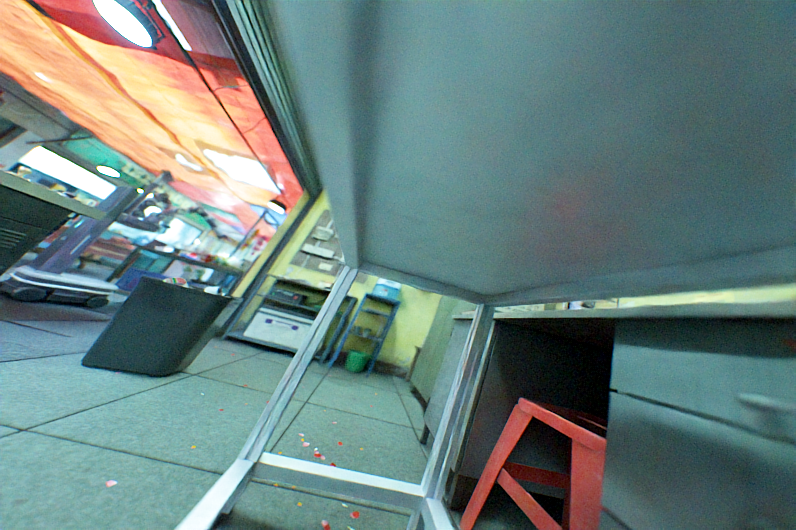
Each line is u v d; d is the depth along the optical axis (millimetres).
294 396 1151
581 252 310
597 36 111
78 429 596
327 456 752
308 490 595
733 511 240
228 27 1227
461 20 118
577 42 115
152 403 789
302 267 2422
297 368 562
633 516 304
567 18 108
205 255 2735
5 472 447
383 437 974
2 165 3450
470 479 834
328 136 179
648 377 355
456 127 177
